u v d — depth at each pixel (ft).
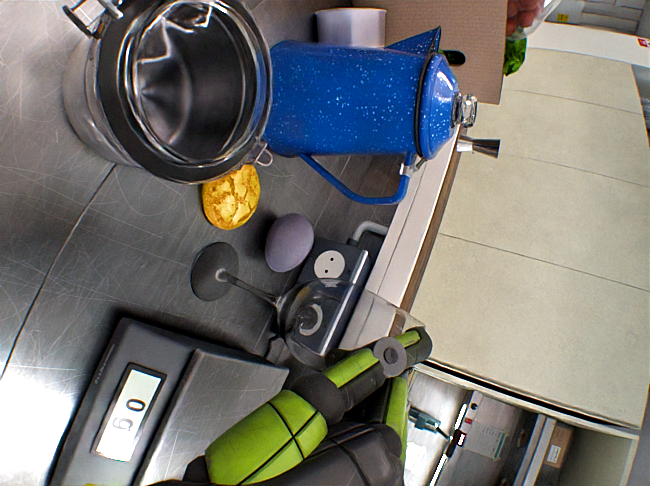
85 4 0.467
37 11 0.392
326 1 1.167
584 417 3.385
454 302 4.272
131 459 0.696
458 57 1.460
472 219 4.753
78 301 0.644
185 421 0.798
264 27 0.936
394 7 1.256
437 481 3.799
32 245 0.522
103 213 0.664
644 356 2.895
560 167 4.568
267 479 0.229
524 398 3.905
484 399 4.982
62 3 0.426
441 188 1.748
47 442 0.582
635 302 3.237
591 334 3.336
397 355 0.384
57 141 0.522
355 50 0.885
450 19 1.189
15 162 0.455
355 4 1.323
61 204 0.565
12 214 0.471
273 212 1.274
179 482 0.218
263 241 1.265
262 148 0.672
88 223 0.634
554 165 4.626
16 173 0.462
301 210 1.454
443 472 3.834
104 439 0.642
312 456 0.259
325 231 1.716
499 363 3.665
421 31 1.319
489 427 4.711
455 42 1.289
